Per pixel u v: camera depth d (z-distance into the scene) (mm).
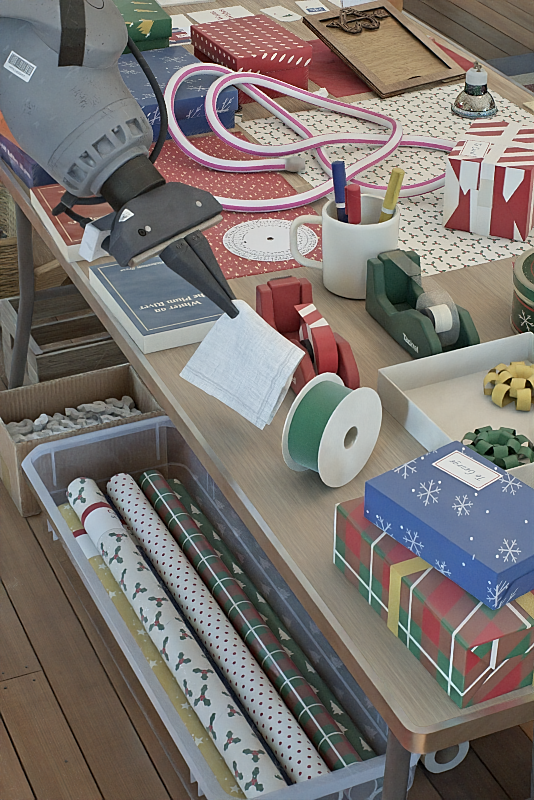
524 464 1443
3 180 2025
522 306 1630
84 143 1395
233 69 2183
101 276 1721
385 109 2192
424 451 1471
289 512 1389
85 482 2546
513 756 2167
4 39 1384
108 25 1393
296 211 1911
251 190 1963
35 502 2632
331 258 1705
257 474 1439
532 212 1849
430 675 1210
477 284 1752
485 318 1686
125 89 1429
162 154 2059
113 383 2783
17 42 1380
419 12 4863
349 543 1288
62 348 3031
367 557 1263
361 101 2217
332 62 2351
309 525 1373
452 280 1760
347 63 2265
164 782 2126
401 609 1229
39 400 2736
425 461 1287
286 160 1998
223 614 2298
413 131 2125
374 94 2241
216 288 1418
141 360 1610
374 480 1264
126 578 2350
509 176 1806
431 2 4946
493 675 1172
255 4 2584
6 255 3078
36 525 2619
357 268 1695
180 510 2514
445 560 1209
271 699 2134
